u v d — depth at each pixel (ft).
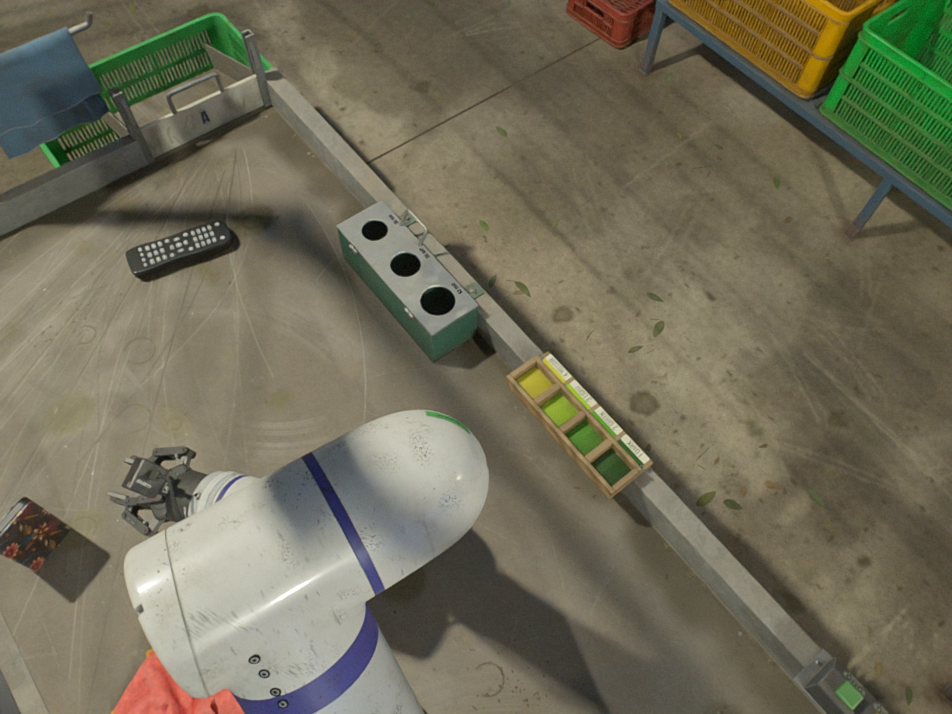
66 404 4.464
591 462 4.106
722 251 8.102
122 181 5.296
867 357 7.520
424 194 8.350
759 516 6.691
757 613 3.788
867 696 3.501
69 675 3.759
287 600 1.720
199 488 3.421
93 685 3.741
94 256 4.982
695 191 8.499
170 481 3.308
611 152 8.745
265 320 4.788
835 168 8.737
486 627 3.933
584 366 7.366
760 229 8.265
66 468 4.275
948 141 6.816
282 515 1.755
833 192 8.558
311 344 4.715
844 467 6.943
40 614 3.893
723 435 7.059
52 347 4.645
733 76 9.433
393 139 8.733
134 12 9.641
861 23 7.328
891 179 7.434
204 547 1.718
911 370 7.464
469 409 4.534
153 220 5.141
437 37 9.605
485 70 9.341
